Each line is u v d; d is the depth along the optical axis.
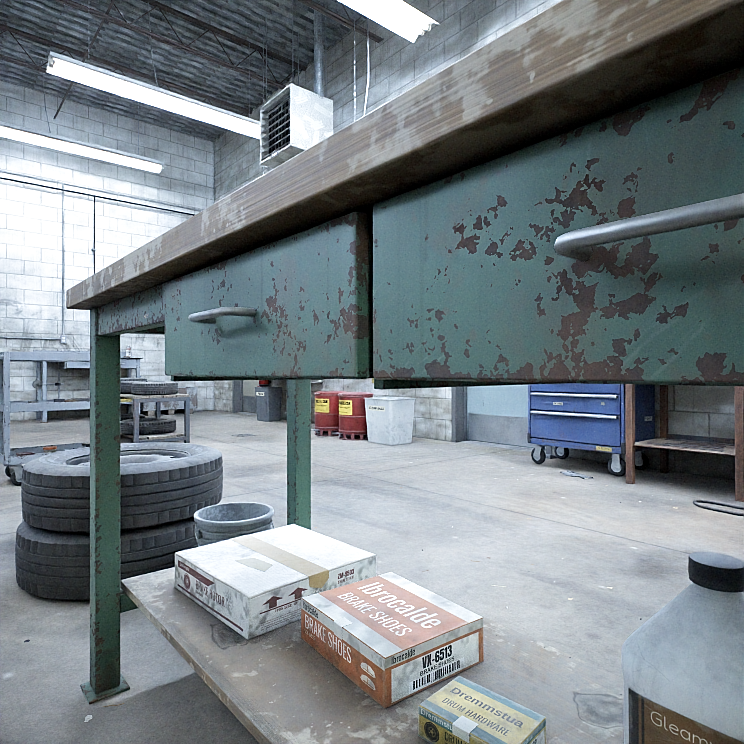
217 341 0.616
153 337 8.493
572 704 0.732
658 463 3.588
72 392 7.744
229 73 7.144
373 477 3.358
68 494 1.537
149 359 8.450
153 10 5.836
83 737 0.982
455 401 4.963
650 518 2.415
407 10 4.380
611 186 0.261
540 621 1.429
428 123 0.315
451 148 0.320
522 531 2.226
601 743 0.655
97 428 1.105
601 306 0.265
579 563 1.857
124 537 1.574
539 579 1.716
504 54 0.273
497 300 0.313
